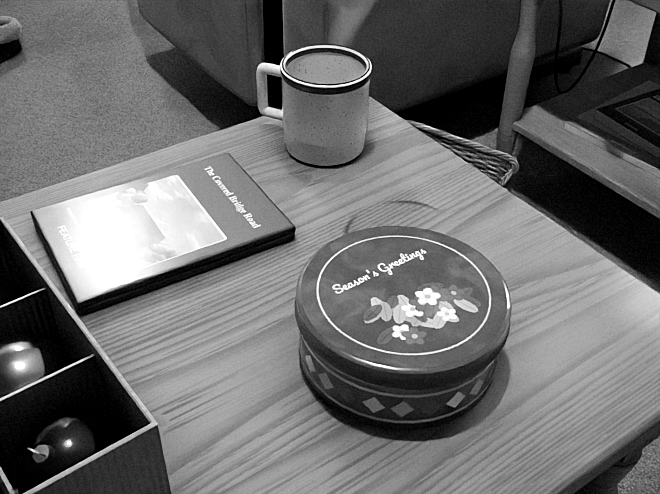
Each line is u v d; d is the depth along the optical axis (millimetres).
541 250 672
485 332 509
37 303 517
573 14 1537
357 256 566
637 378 563
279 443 514
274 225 667
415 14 1284
